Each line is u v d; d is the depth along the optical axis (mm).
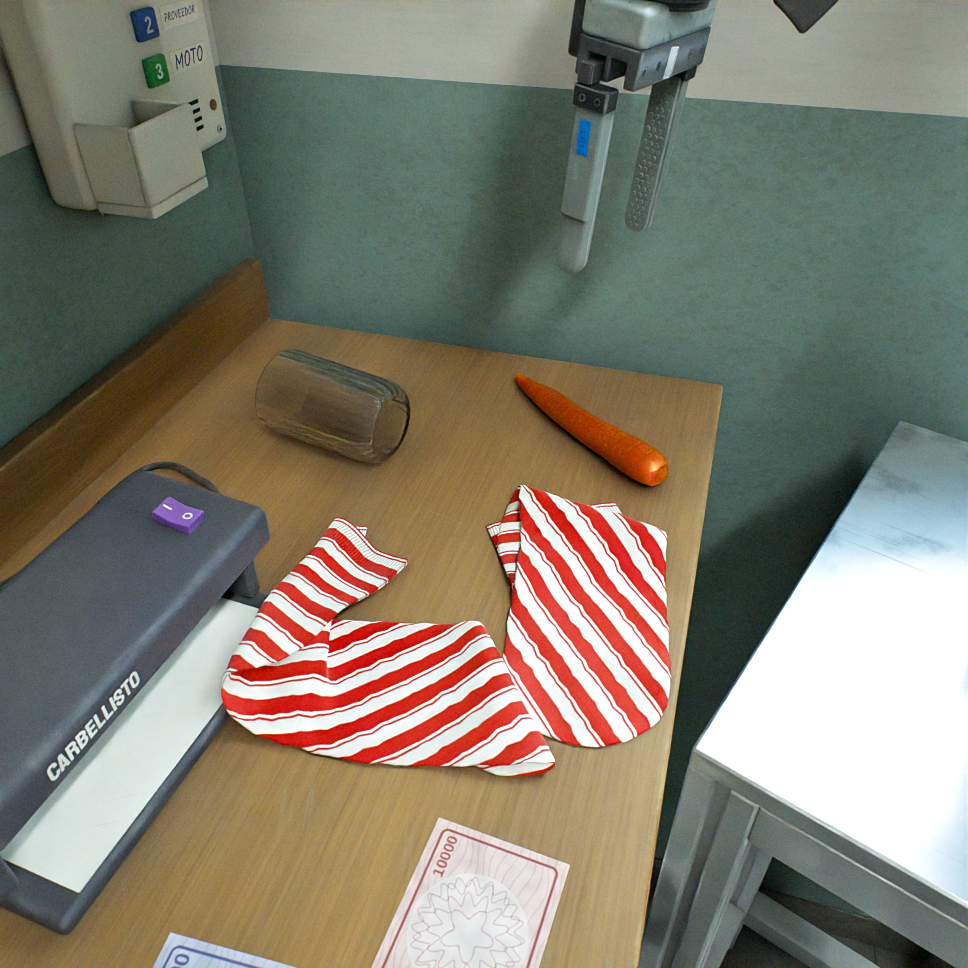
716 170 624
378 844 390
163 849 389
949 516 578
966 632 496
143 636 380
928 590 523
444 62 634
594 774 418
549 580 518
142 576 407
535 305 737
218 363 733
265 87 688
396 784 415
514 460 624
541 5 591
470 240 718
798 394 715
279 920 363
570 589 515
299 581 495
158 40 559
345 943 356
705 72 587
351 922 363
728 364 717
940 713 451
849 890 418
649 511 577
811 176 607
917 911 396
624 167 642
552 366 731
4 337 528
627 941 356
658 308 705
